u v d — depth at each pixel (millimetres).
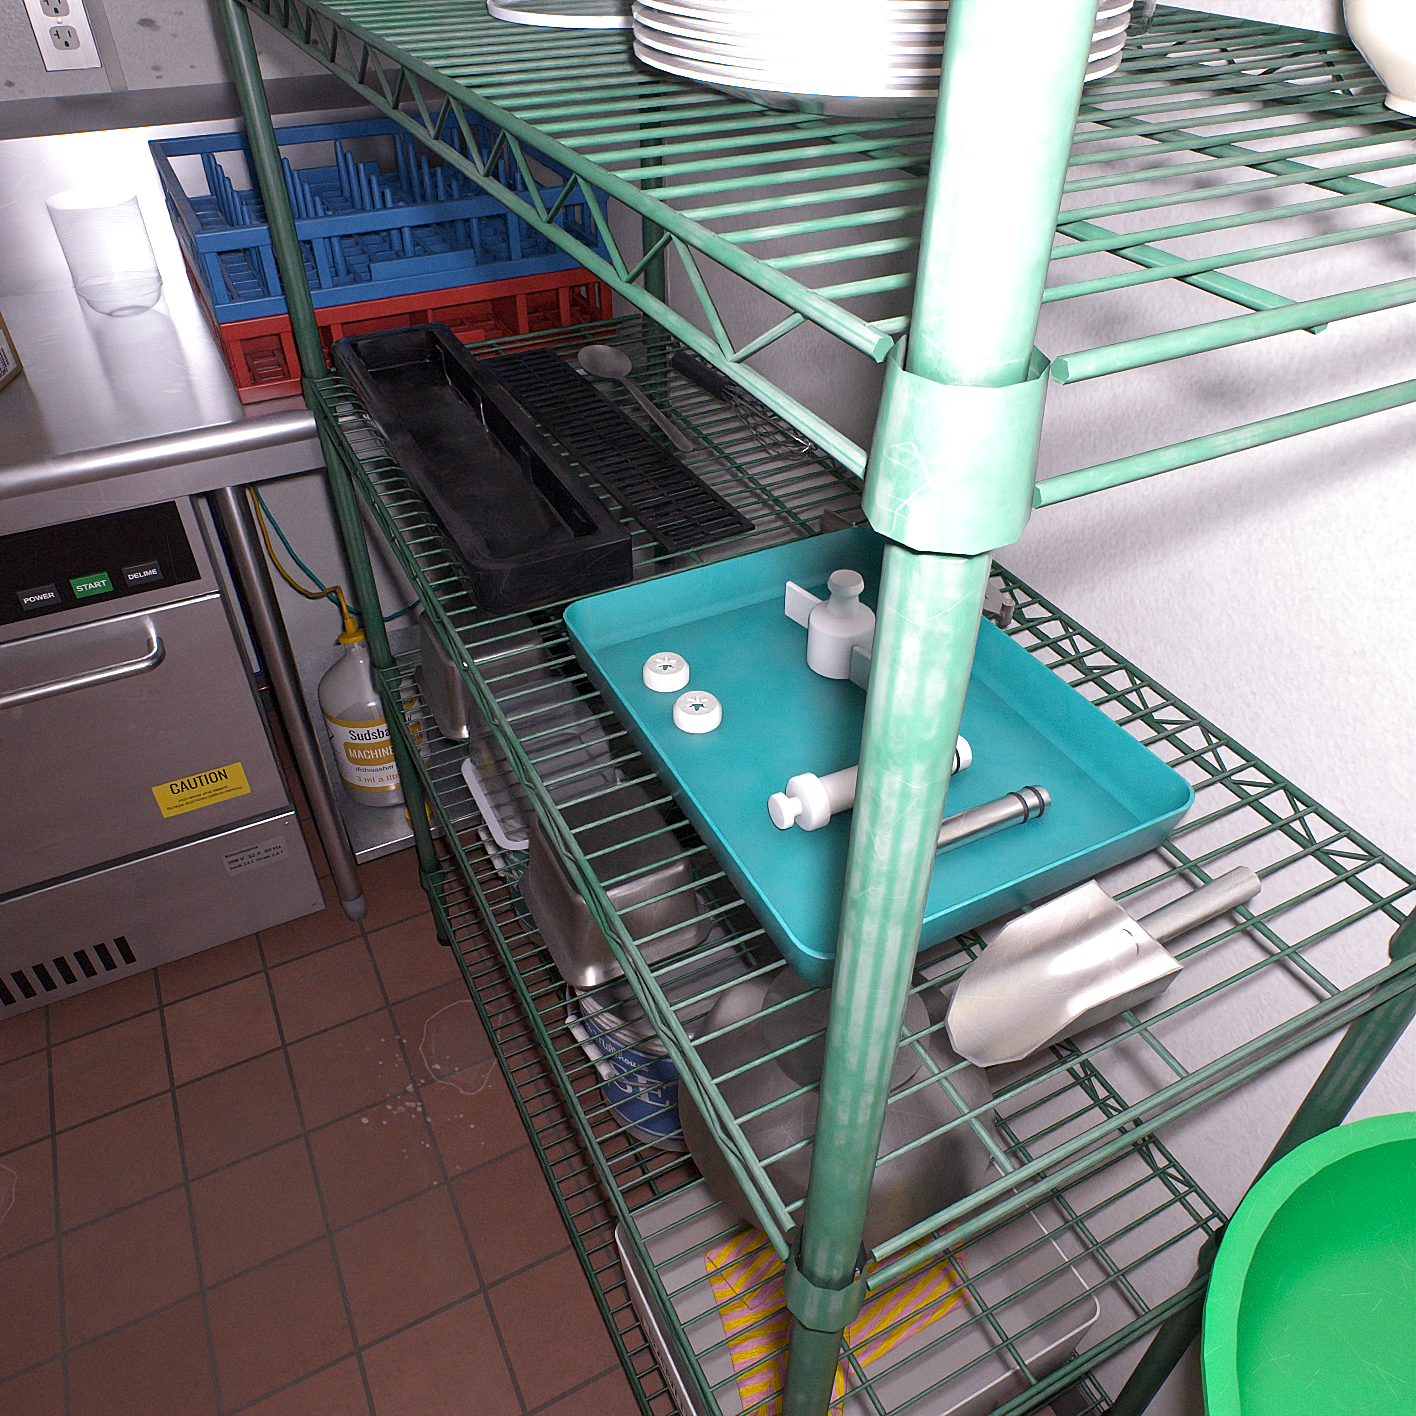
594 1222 1472
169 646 1437
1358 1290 511
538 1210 1485
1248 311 658
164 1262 1430
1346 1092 720
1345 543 645
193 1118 1587
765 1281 855
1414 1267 518
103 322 1558
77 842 1539
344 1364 1337
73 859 1552
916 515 232
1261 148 621
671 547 925
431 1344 1355
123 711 1460
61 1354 1345
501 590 838
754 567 856
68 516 1248
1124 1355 1127
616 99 1349
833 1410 1130
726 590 854
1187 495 739
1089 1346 1186
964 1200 497
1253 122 621
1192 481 731
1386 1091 732
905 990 348
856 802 307
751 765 718
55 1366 1335
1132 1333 854
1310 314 251
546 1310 1386
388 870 1958
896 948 329
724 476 1381
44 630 1352
